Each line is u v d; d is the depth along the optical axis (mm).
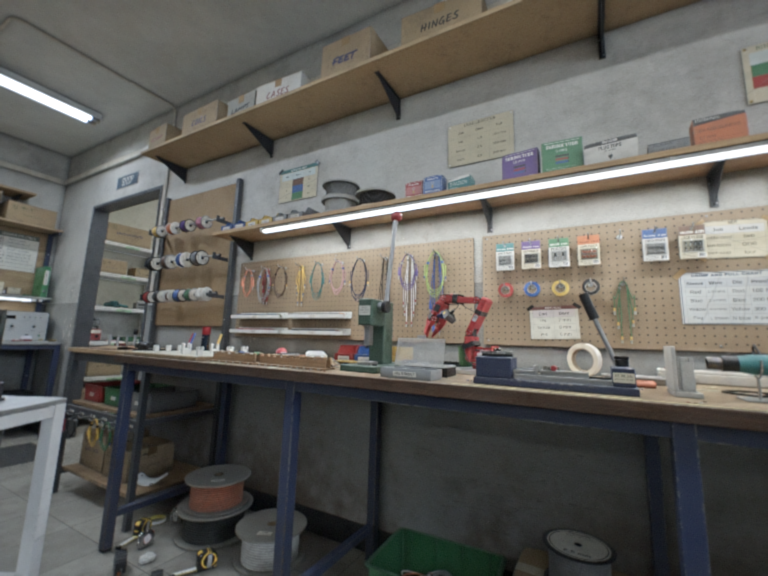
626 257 1321
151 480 1987
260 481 2007
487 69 1705
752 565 1063
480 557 1323
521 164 1444
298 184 2205
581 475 1298
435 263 1682
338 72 1769
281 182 2281
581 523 1276
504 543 1383
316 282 2011
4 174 3521
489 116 1670
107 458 2071
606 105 1442
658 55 1380
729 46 1277
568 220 1445
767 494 1070
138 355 1650
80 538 1688
